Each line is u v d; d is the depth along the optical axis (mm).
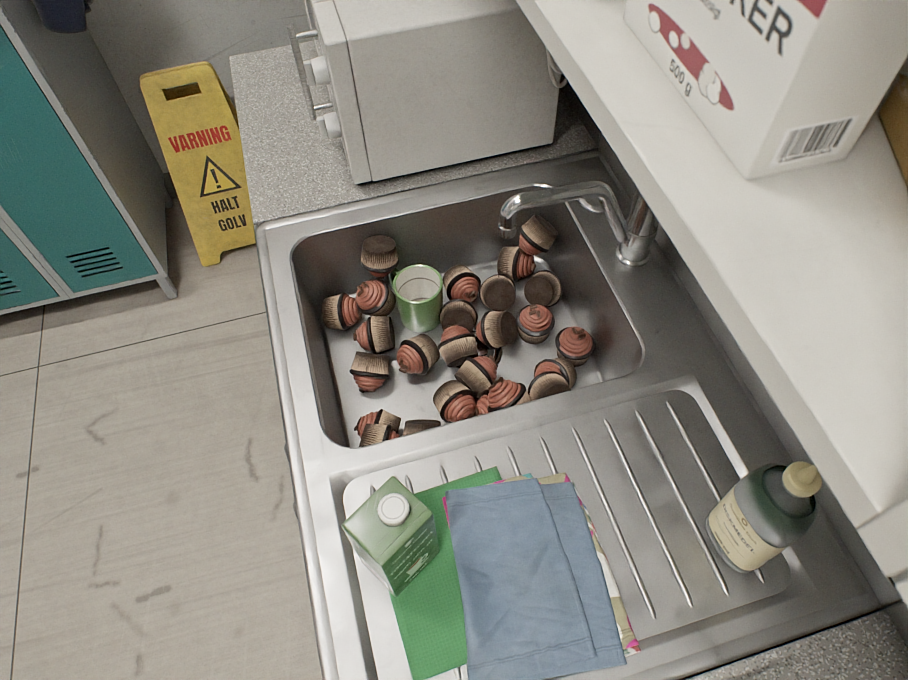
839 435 235
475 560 727
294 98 1231
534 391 935
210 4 1882
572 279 1097
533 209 1125
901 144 310
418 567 715
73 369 1980
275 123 1190
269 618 1563
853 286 273
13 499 1749
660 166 317
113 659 1519
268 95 1239
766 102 282
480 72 963
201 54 1993
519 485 779
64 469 1795
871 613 740
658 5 348
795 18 253
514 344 1098
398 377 1068
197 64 1821
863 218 295
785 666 670
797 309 267
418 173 1104
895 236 288
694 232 292
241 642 1534
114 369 1976
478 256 1182
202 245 2145
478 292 1163
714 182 310
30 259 1821
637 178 331
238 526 1692
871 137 326
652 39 362
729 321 281
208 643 1534
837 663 670
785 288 273
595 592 713
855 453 231
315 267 1083
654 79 357
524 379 1059
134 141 2026
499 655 672
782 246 286
